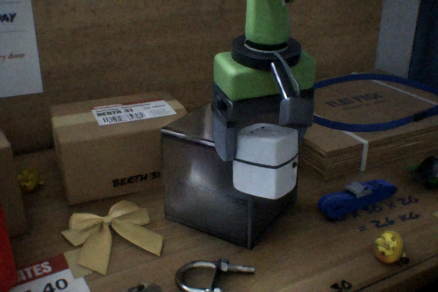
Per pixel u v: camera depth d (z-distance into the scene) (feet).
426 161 2.643
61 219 2.392
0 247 1.844
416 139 2.989
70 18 2.898
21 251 2.163
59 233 2.286
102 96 3.175
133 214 2.391
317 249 2.173
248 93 1.561
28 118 2.994
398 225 2.342
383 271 2.037
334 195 2.411
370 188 2.466
